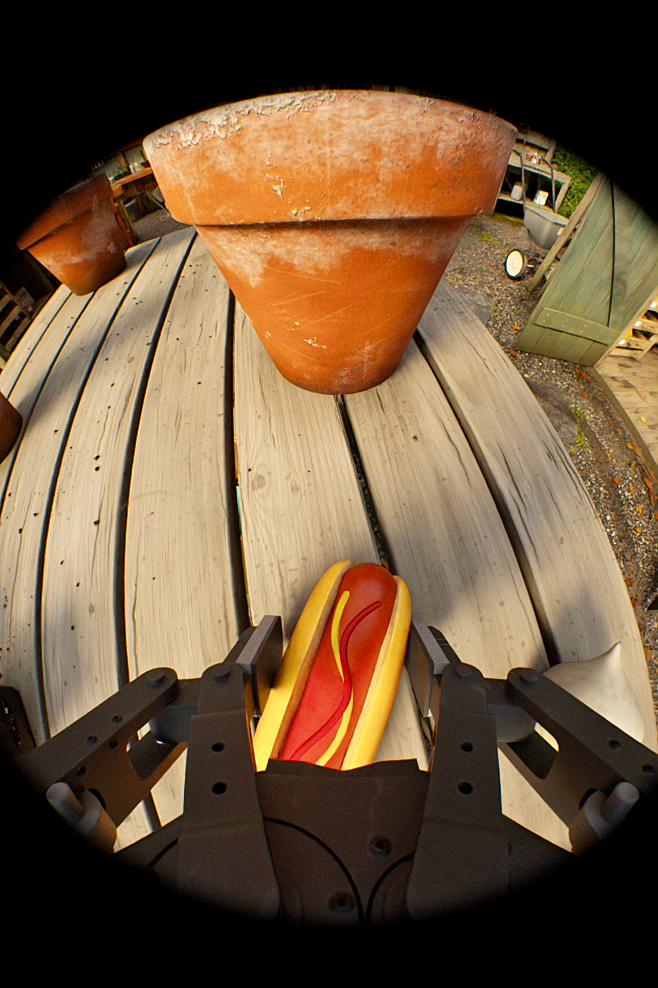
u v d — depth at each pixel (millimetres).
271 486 147
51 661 108
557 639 115
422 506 142
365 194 53
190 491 146
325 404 167
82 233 187
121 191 1681
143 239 2356
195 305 218
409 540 135
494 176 54
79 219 170
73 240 185
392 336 127
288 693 84
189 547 134
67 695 102
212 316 209
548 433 161
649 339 1245
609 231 606
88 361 198
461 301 216
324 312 102
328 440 157
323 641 96
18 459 159
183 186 51
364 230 67
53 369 200
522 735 57
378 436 158
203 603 124
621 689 69
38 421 173
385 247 75
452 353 187
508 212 2678
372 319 109
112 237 229
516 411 167
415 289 100
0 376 212
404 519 139
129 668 111
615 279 775
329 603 101
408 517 140
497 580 127
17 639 110
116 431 164
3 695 84
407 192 53
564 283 893
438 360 183
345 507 142
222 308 213
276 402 168
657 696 683
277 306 103
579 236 678
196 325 205
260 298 101
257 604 124
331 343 121
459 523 138
